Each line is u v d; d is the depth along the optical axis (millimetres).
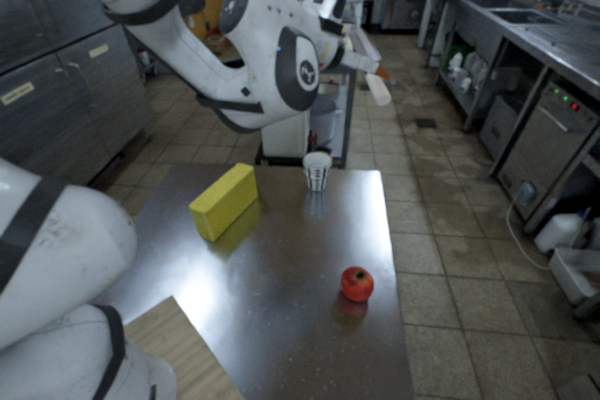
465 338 1394
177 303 600
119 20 337
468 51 3400
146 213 809
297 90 402
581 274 1602
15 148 1511
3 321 224
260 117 452
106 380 335
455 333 1410
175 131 2869
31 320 239
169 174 936
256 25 379
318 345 546
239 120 475
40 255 229
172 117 3083
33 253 226
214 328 573
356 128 2850
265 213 801
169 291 633
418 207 2041
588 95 1568
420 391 1238
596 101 1515
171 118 3067
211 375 502
